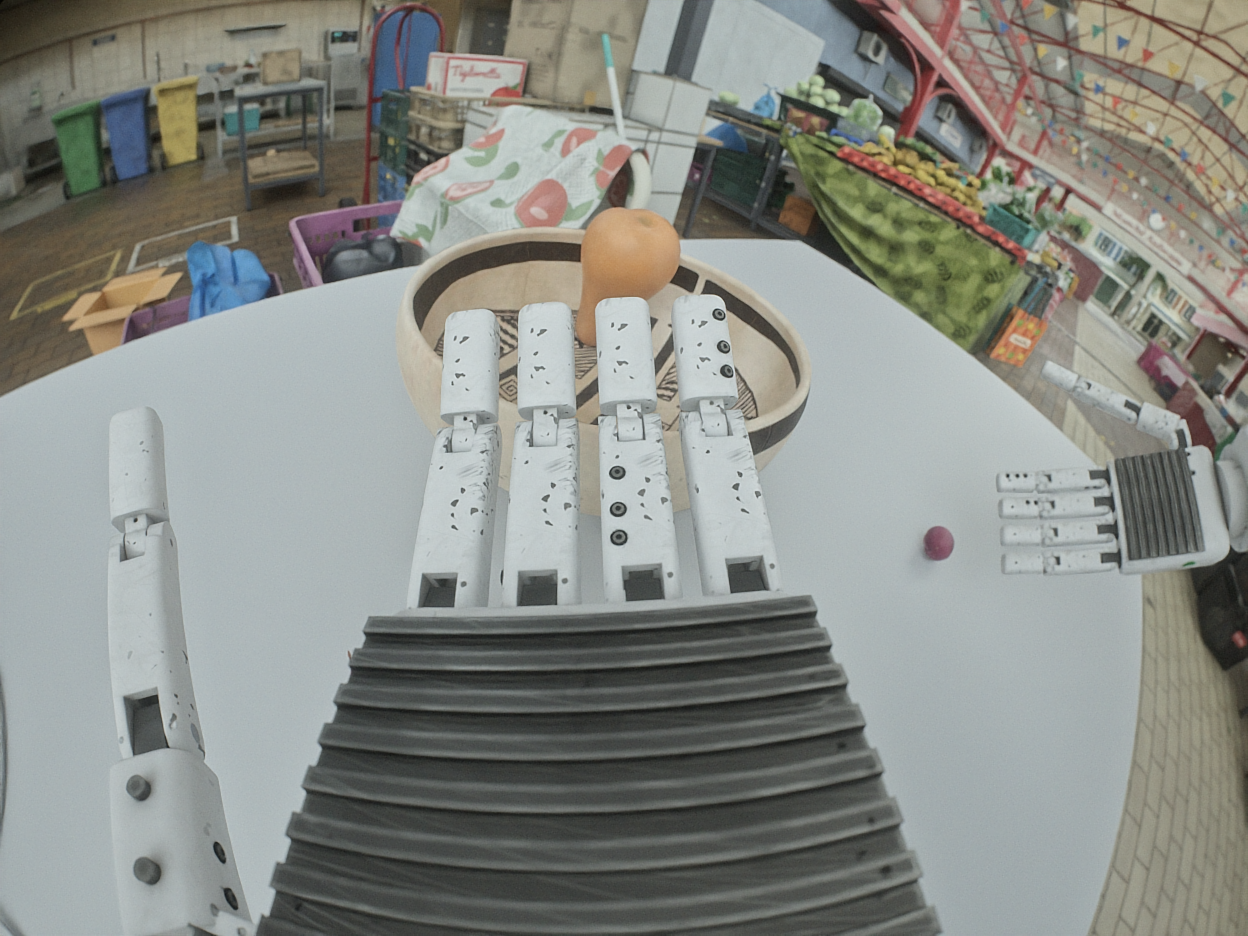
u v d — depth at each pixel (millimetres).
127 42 2837
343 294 403
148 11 2745
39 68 2052
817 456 385
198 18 3345
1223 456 182
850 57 7711
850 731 54
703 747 54
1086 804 200
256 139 3945
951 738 230
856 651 263
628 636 72
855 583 300
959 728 235
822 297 666
